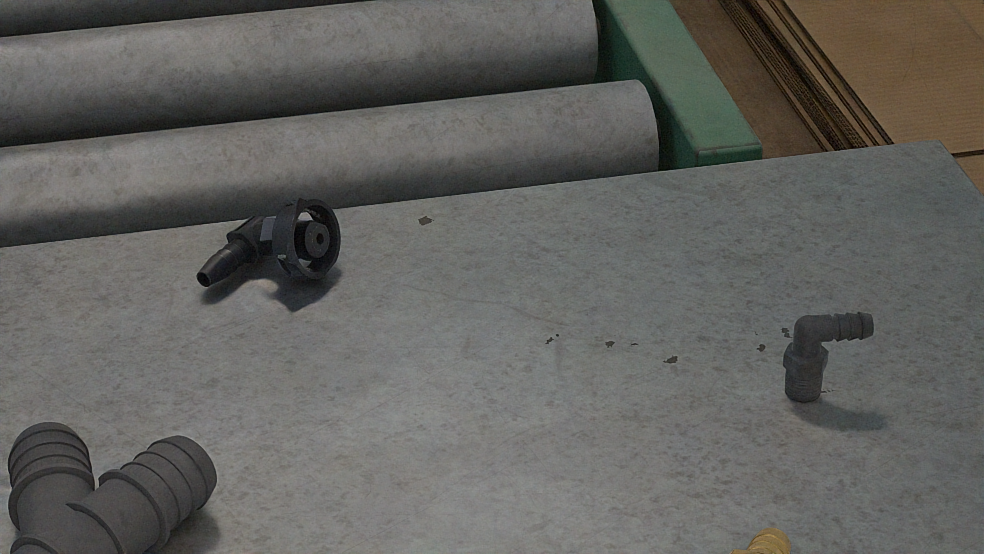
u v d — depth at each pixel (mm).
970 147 1952
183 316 862
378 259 896
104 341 849
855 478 785
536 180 997
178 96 1049
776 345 849
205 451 756
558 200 933
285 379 830
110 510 726
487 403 819
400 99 1082
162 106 1050
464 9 1077
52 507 726
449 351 845
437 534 759
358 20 1067
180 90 1048
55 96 1036
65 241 905
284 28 1060
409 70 1070
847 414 815
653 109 1037
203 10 1141
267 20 1064
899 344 851
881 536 759
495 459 792
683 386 828
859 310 869
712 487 780
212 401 818
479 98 1005
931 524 765
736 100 2175
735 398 822
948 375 835
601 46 1115
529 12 1081
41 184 953
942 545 756
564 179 1001
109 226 961
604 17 1102
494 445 798
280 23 1063
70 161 959
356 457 792
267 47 1055
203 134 975
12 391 823
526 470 787
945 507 772
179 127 1066
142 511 731
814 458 794
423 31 1069
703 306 870
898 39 2115
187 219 968
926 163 959
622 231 914
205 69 1049
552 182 1000
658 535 759
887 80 2050
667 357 843
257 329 856
